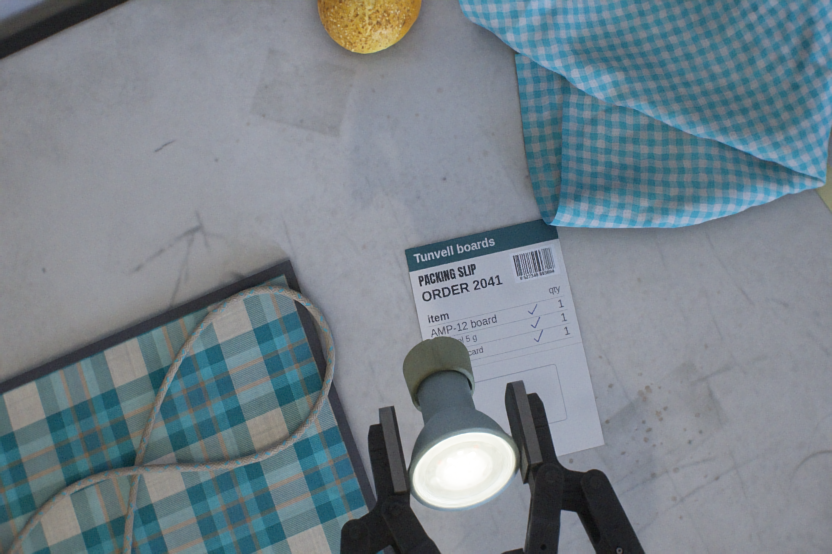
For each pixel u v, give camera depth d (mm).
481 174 835
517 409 517
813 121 805
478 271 820
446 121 844
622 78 832
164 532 781
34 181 838
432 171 836
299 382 802
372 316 815
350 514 783
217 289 820
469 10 844
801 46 803
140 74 854
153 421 793
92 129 846
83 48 859
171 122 846
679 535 781
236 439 794
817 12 792
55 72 856
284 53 856
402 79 851
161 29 861
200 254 825
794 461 790
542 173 834
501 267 820
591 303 815
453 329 812
